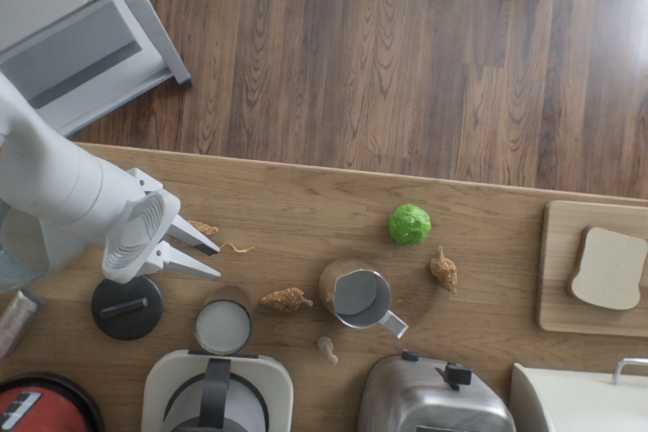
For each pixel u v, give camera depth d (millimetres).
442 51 1880
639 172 1947
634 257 954
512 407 957
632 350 990
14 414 786
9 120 479
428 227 909
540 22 1906
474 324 964
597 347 984
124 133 1797
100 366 913
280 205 932
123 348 915
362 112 1861
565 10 1913
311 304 924
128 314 889
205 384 716
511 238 967
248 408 796
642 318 971
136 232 571
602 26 1925
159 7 1798
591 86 1926
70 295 906
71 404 873
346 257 927
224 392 713
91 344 911
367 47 1858
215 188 922
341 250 942
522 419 919
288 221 934
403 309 953
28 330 902
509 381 972
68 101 1569
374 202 945
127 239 572
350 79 1855
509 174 1908
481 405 777
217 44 1816
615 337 987
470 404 775
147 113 1802
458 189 957
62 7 954
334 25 1847
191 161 918
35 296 901
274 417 898
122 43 1480
